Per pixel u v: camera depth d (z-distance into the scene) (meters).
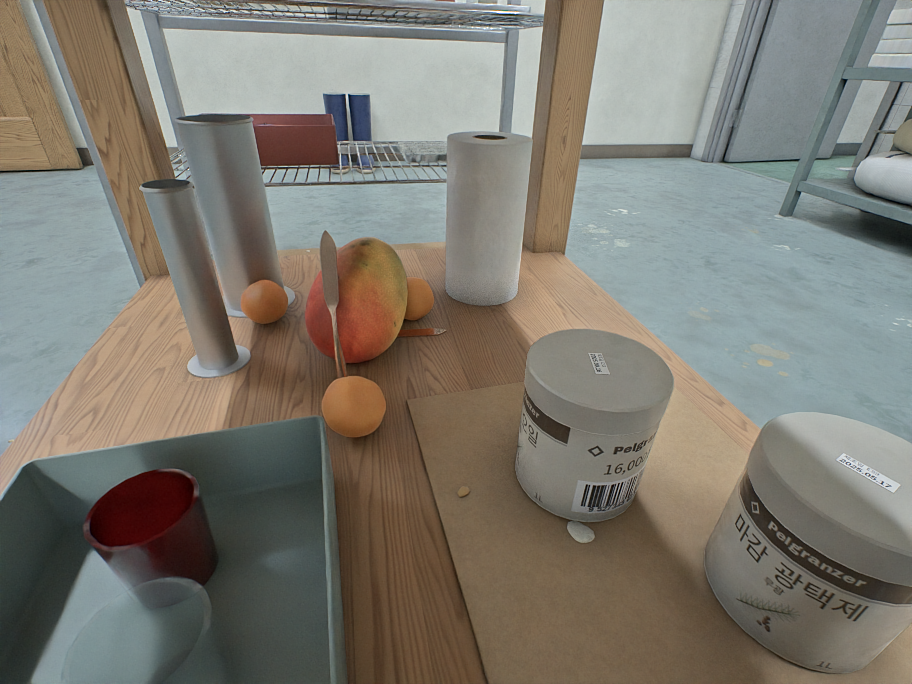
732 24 2.577
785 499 0.253
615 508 0.361
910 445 0.281
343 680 0.243
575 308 0.690
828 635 0.261
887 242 1.622
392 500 0.383
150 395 0.489
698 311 1.123
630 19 2.497
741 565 0.290
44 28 0.681
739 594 0.294
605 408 0.303
